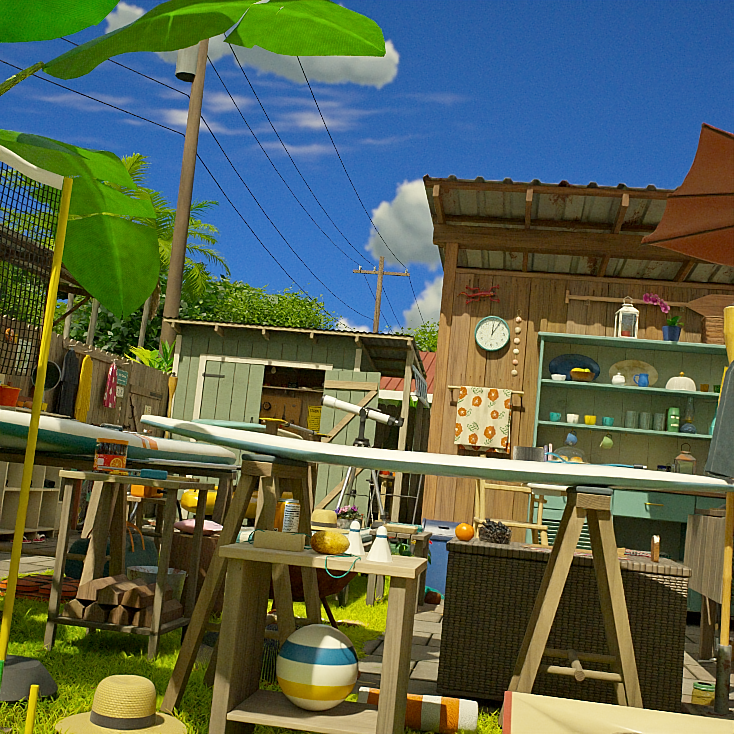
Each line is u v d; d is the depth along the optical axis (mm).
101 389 10106
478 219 7293
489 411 6865
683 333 6826
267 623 2987
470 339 7039
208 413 11903
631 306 6760
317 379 13588
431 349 34532
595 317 6930
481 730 2917
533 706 2290
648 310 6881
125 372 10652
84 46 2736
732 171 4251
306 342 11858
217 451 5813
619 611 2587
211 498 7067
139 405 11156
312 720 2308
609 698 3174
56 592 3460
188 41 3231
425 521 6689
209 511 7123
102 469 3654
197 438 2895
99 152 3309
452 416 6982
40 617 4067
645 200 6703
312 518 6175
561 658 3212
